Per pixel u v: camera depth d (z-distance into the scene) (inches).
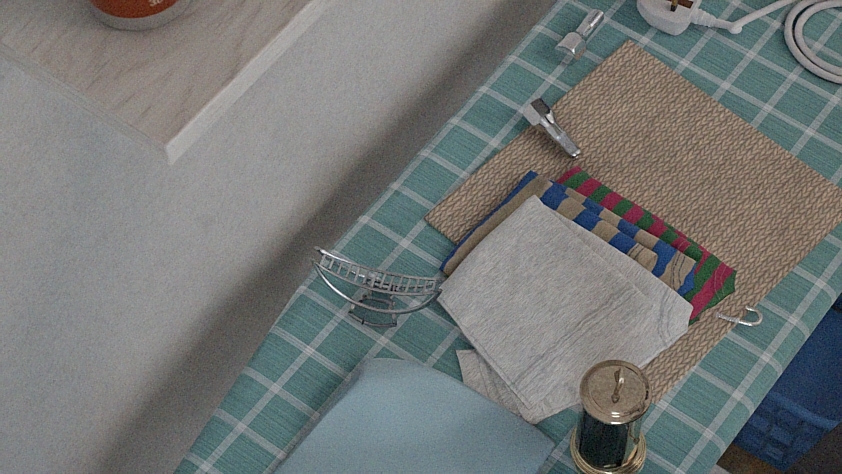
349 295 59.27
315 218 64.55
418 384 56.21
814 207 60.49
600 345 57.11
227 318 62.78
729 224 60.21
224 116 55.12
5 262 49.19
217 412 57.26
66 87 37.48
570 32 63.82
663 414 56.72
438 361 57.90
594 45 64.54
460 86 69.34
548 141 62.16
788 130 62.38
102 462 60.50
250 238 61.01
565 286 57.97
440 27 64.95
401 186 61.54
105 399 58.30
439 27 64.88
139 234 54.54
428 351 58.10
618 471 55.08
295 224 63.41
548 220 59.01
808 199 60.66
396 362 56.41
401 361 56.51
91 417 58.14
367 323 58.54
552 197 59.94
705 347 57.76
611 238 58.95
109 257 53.75
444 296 58.63
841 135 62.22
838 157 61.74
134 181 52.66
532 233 58.95
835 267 59.45
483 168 61.63
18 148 46.88
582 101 63.03
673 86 63.29
